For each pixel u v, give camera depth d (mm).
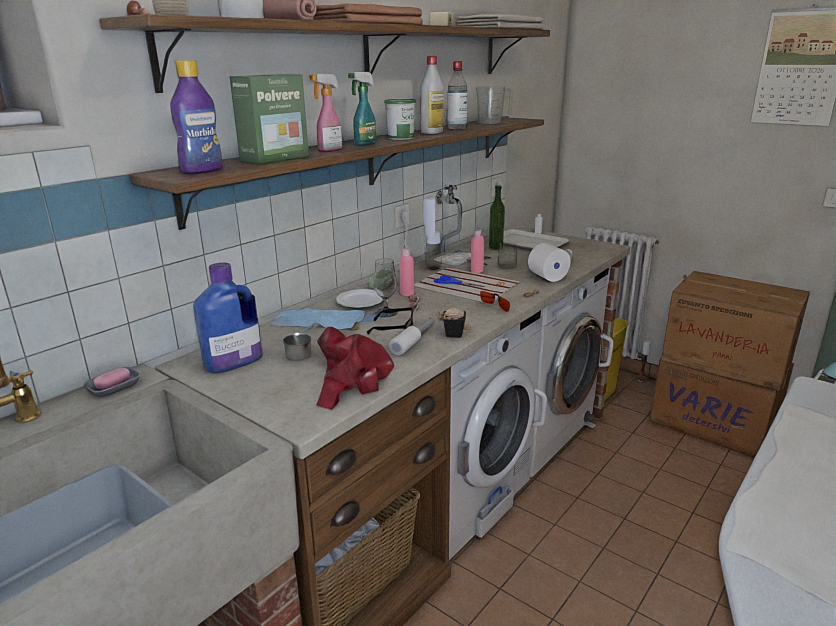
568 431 2848
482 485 2172
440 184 2611
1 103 1518
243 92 1634
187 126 1519
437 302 2133
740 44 2698
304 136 1784
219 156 1604
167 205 1677
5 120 1427
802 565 1054
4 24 1460
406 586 2024
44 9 1349
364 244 2335
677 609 2027
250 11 1545
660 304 3299
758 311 2574
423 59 2345
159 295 1723
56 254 1486
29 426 1444
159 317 1739
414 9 1932
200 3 1618
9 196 1379
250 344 1705
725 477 2649
